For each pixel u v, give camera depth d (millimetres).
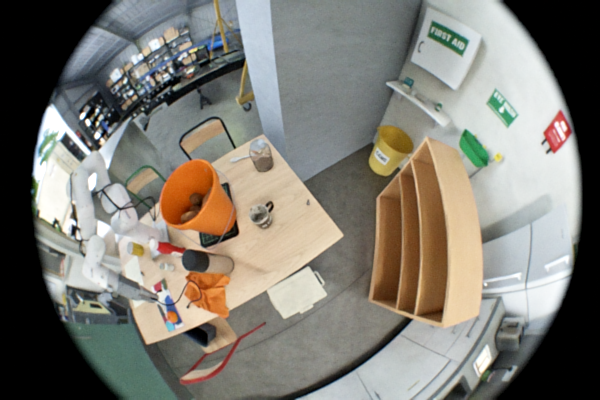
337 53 615
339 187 1601
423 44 565
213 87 2751
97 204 563
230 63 2152
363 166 1722
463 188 588
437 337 531
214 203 444
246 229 664
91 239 142
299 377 797
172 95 1861
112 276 182
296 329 1032
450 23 266
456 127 855
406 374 419
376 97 1145
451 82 599
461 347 301
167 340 783
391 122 1468
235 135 1939
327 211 1490
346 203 1527
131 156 844
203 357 510
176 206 496
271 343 961
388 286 1107
